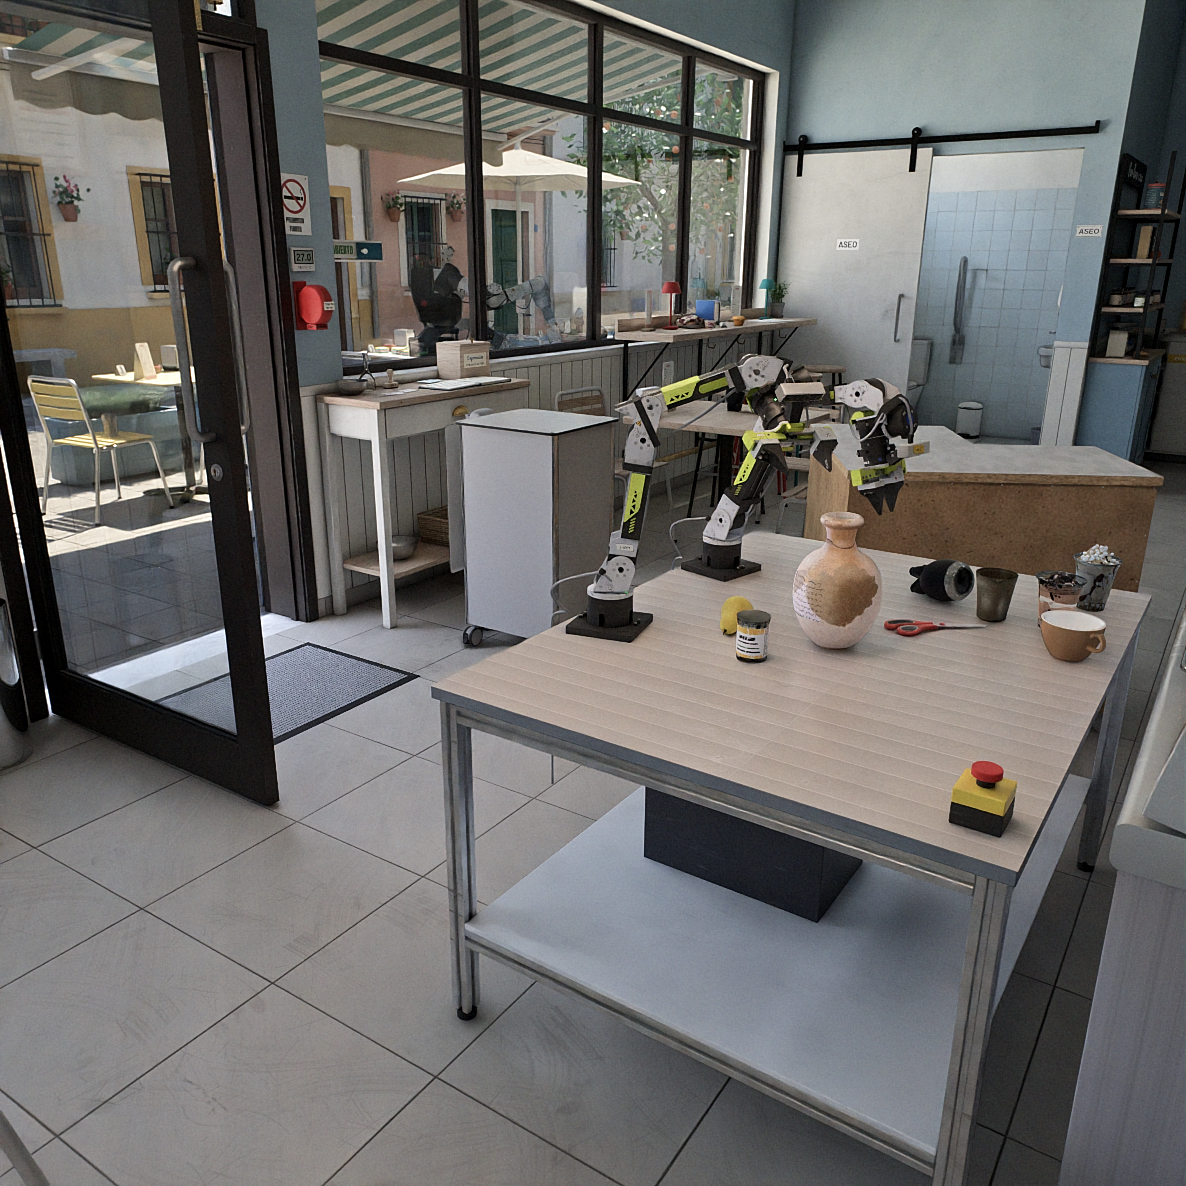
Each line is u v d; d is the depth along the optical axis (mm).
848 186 6880
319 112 3751
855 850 1383
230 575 2559
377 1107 1786
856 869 2081
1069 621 1959
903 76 6568
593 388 5297
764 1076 1582
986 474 2946
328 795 2815
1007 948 1856
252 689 2636
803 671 1850
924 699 1736
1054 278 8116
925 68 6485
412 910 2321
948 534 3019
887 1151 1485
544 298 5306
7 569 3082
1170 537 5543
